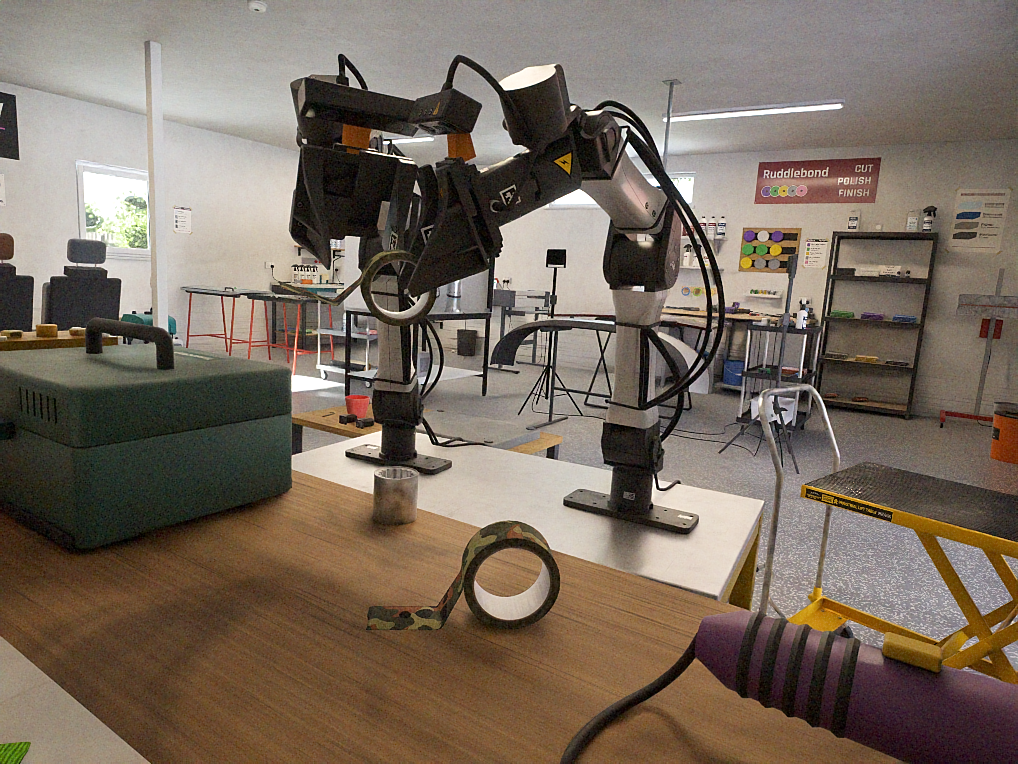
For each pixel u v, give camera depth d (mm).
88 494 547
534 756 359
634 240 935
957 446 5399
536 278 9029
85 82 6077
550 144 647
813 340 7214
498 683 421
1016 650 2248
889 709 314
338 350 9249
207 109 6881
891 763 370
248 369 672
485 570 581
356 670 426
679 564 838
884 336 6842
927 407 6701
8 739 348
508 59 4738
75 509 547
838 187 6926
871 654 333
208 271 8215
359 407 2970
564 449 4565
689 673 444
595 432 5136
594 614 516
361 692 404
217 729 365
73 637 444
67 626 457
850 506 1740
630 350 921
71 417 534
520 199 636
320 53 4851
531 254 9032
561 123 621
